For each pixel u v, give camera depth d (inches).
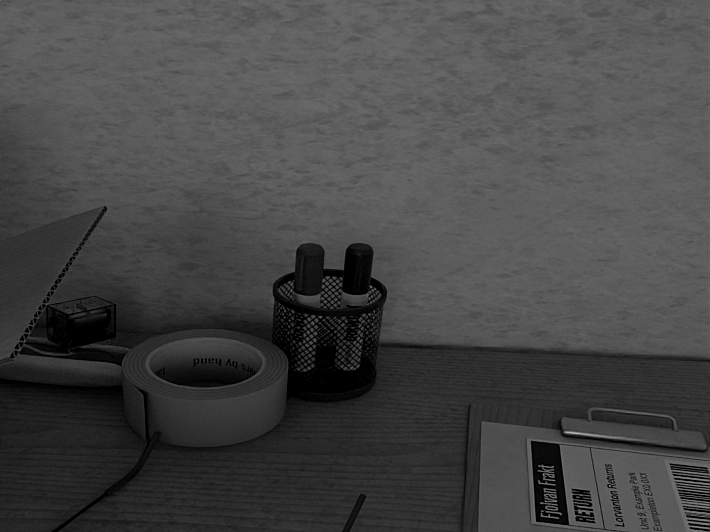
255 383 23.30
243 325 29.97
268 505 20.99
